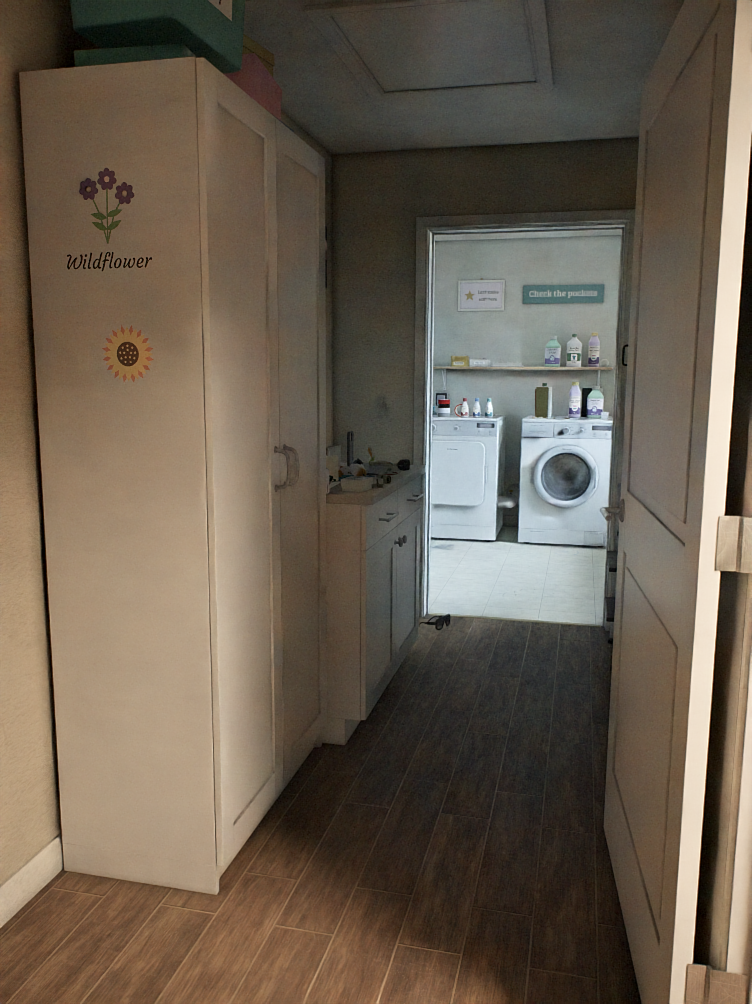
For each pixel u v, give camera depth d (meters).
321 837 2.412
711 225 1.350
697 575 1.375
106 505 2.049
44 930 2.003
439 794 2.662
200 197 1.878
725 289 1.301
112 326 1.974
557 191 4.118
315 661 2.847
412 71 3.142
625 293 4.105
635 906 1.873
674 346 1.630
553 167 4.106
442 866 2.273
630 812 1.990
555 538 6.517
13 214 1.966
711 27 1.421
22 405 2.027
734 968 1.455
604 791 2.688
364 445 4.540
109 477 2.036
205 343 1.928
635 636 1.993
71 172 1.940
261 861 2.291
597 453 6.345
